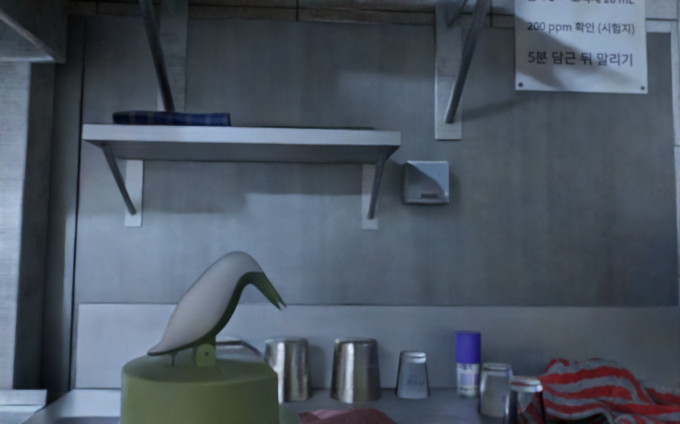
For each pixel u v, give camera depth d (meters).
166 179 0.916
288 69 0.939
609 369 0.746
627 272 0.944
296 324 0.889
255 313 0.887
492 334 0.904
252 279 0.359
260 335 0.885
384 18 0.953
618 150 0.958
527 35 0.960
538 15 0.963
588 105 0.961
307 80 0.939
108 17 0.929
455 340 0.851
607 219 0.949
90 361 0.869
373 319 0.896
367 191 0.927
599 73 0.962
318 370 0.886
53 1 0.783
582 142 0.956
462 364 0.839
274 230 0.919
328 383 0.885
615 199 0.952
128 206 0.880
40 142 0.869
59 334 0.891
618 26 0.969
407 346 0.895
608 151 0.957
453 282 0.928
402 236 0.929
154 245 0.908
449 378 0.895
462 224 0.936
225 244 0.914
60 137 0.912
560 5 0.966
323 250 0.921
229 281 0.348
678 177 0.960
